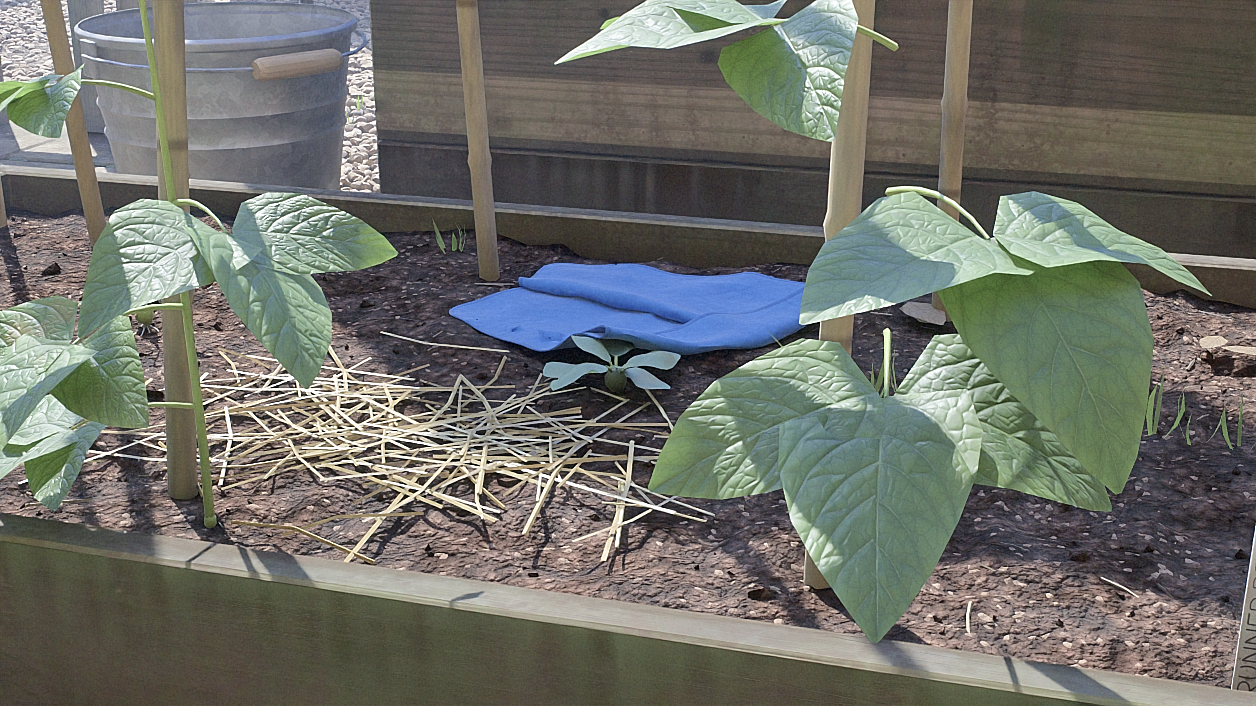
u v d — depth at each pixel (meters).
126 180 1.281
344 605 0.635
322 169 1.537
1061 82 1.233
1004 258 0.529
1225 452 0.832
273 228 0.663
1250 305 1.061
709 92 1.315
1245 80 1.195
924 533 0.506
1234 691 0.559
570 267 1.120
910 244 0.532
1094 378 0.514
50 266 1.130
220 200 1.260
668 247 1.165
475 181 1.078
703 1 0.576
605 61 1.332
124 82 1.448
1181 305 1.053
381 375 0.914
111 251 0.624
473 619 0.619
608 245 1.178
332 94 1.521
